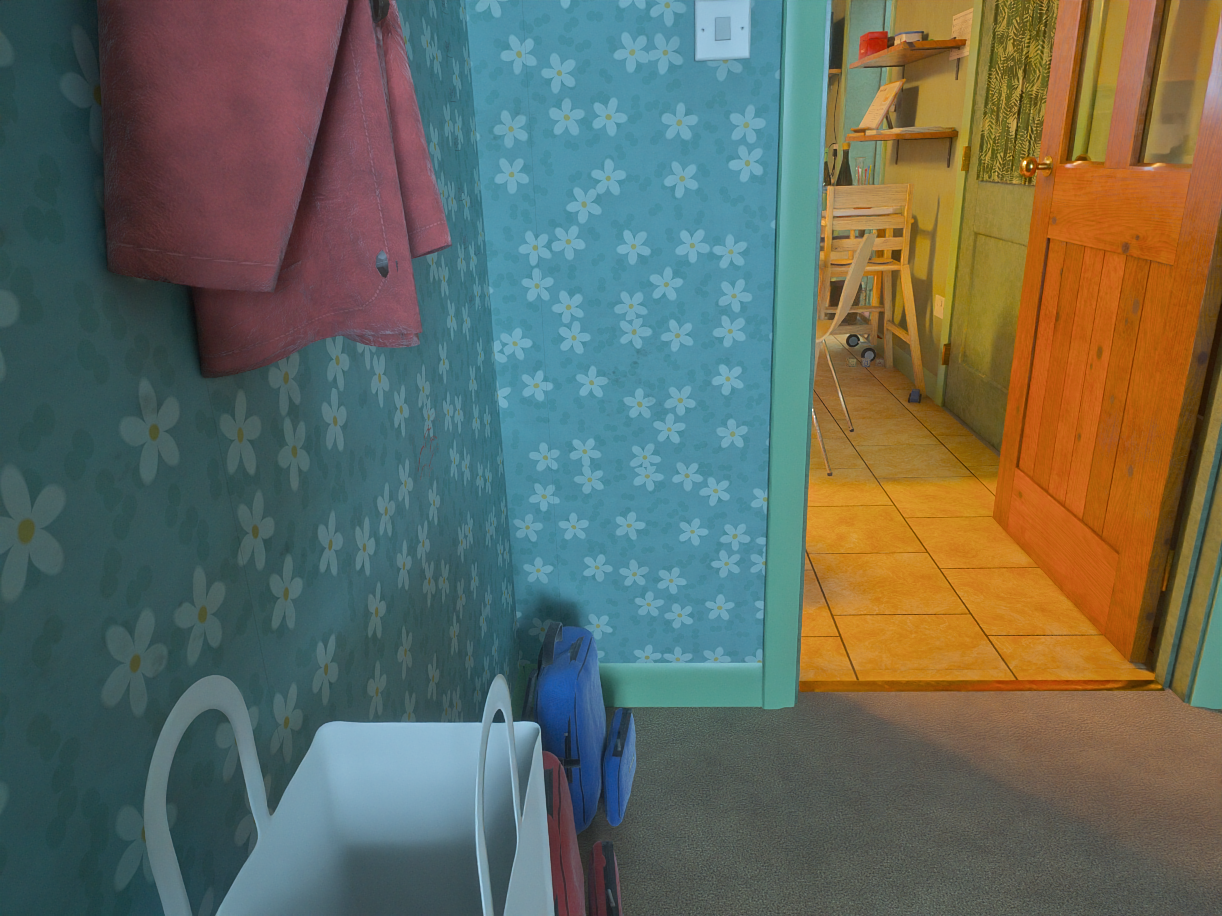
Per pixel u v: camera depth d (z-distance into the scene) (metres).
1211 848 1.338
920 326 3.859
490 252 1.446
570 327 1.483
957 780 1.501
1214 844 1.345
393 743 0.553
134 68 0.394
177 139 0.404
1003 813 1.424
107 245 0.417
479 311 1.378
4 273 0.362
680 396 1.516
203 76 0.404
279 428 0.627
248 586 0.574
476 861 0.584
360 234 0.520
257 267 0.440
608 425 1.541
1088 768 1.516
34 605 0.375
